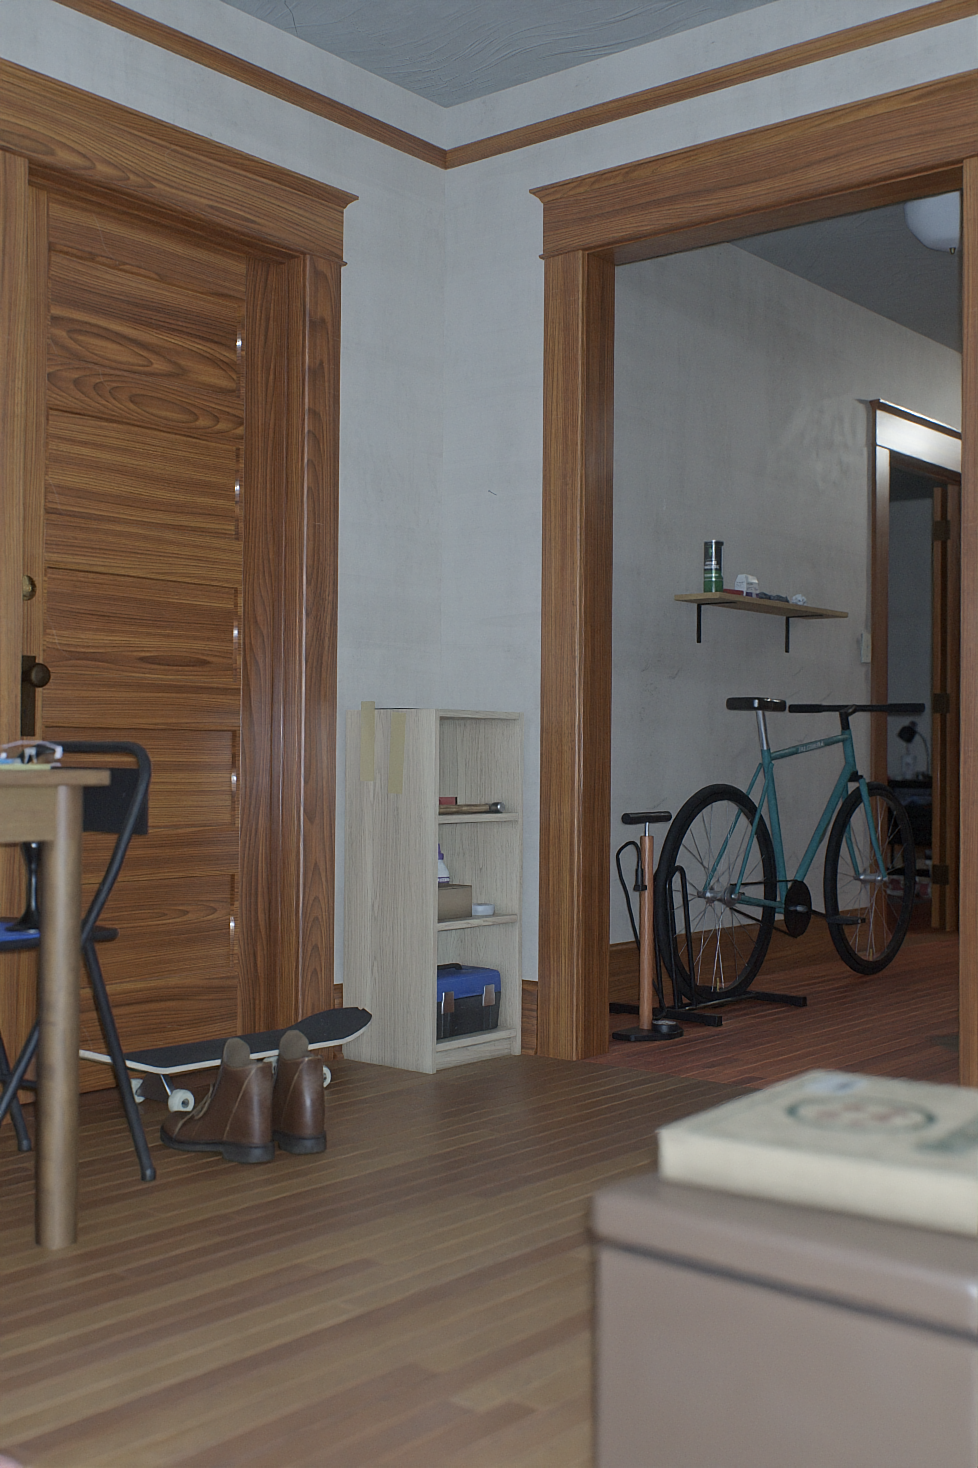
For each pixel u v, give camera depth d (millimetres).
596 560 4180
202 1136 3120
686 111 3967
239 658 3985
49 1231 2516
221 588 3958
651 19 3914
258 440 4032
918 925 7518
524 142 4274
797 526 5980
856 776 5678
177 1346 2108
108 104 3534
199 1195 2827
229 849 3956
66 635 3609
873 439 6444
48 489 3574
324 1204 2778
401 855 3993
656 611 5259
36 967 3528
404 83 4300
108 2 3556
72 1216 2537
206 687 3901
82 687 3624
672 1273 1434
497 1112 3505
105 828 3006
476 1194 2850
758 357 5766
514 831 4193
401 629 4319
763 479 5790
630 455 5148
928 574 11083
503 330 4321
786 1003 5067
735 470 5642
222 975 3938
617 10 3868
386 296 4278
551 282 4198
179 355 3859
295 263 4054
